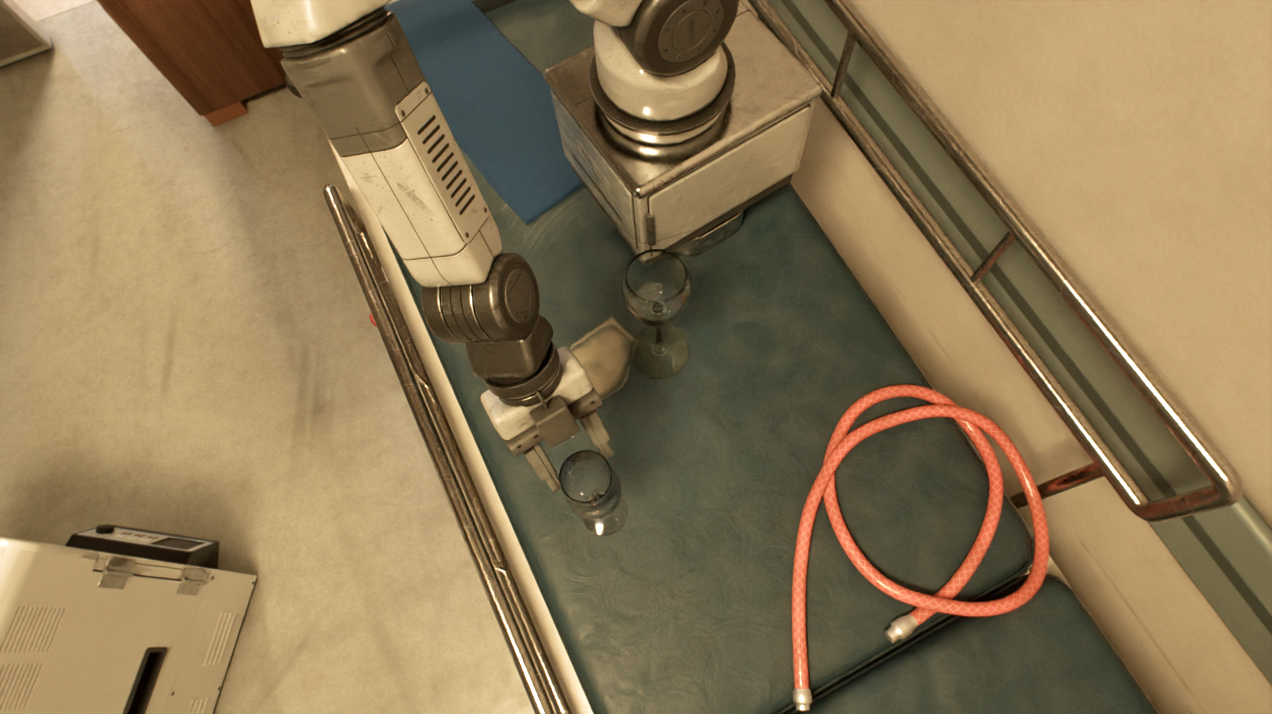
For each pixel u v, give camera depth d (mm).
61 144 2093
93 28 2249
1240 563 789
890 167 919
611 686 833
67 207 2015
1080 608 856
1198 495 679
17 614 1054
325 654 1583
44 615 1101
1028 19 752
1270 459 722
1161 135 674
